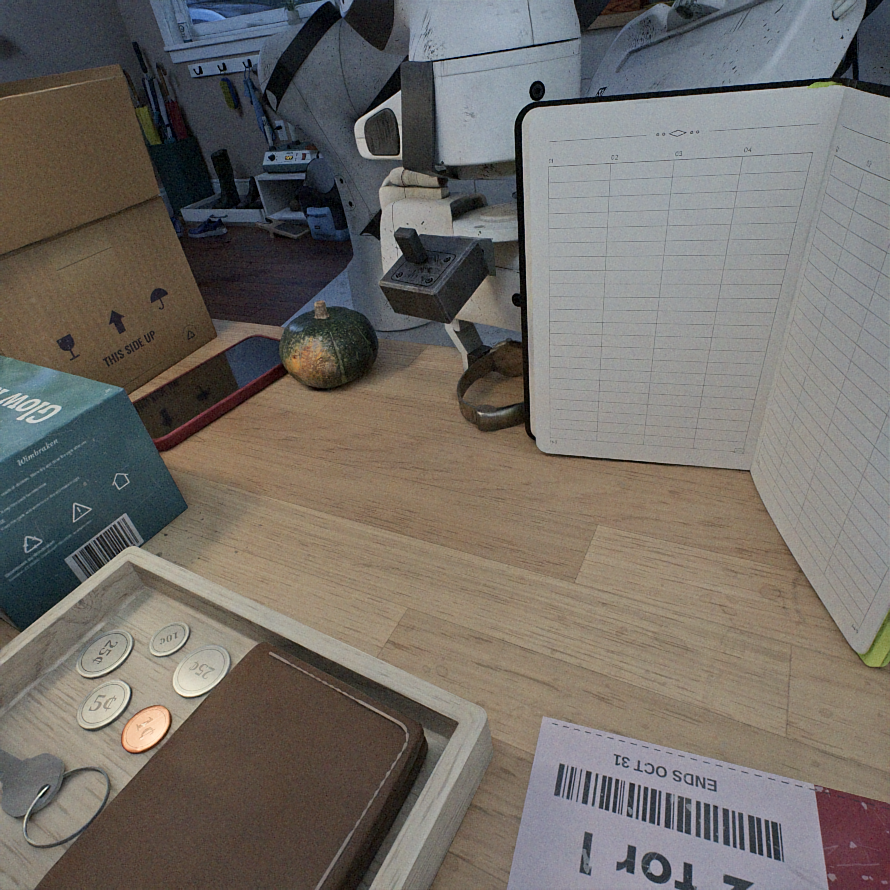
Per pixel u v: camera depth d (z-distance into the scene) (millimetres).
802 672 224
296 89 729
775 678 223
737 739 208
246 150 4026
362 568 296
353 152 768
